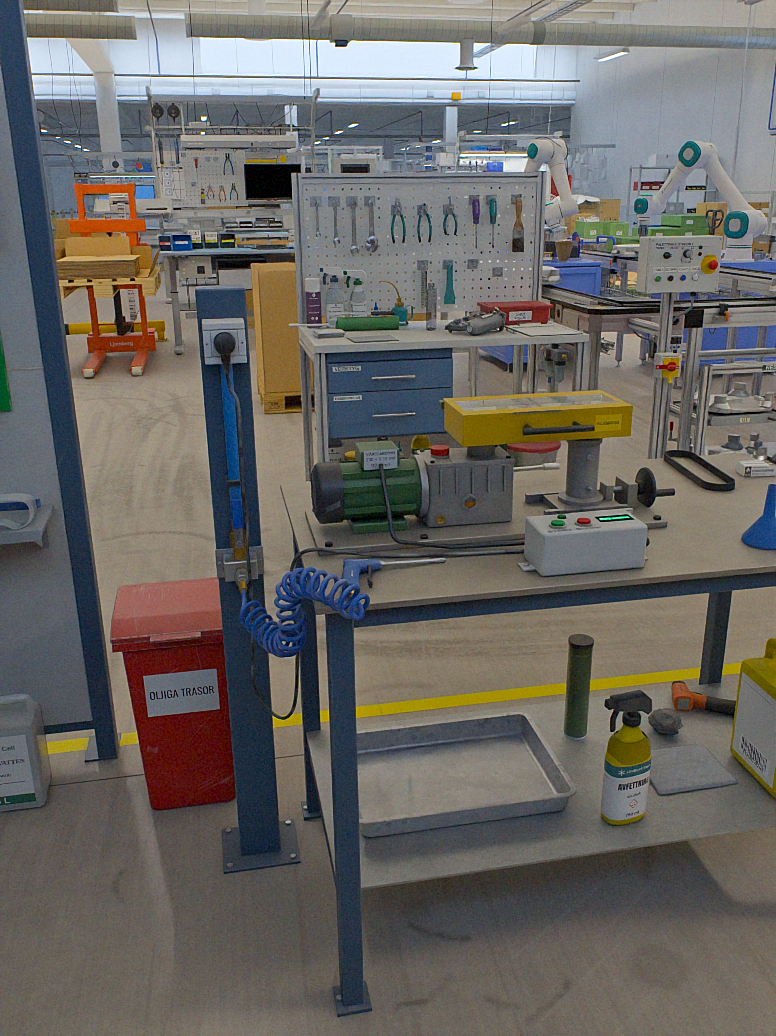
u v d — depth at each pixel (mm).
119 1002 1693
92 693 2359
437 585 1449
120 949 1813
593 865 2026
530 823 1799
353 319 3781
